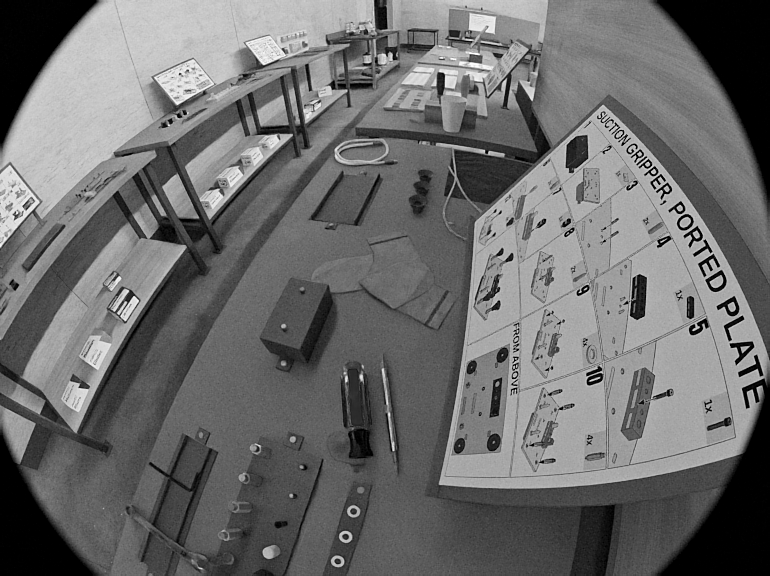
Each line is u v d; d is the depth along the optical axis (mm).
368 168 793
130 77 1222
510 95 1312
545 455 185
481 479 227
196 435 373
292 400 415
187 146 1982
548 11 758
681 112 233
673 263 149
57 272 1122
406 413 398
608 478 129
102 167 1171
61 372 1045
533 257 321
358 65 4741
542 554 253
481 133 945
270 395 419
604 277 212
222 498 319
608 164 249
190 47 1576
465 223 635
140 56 1212
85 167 1165
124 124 1342
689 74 192
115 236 1538
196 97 1795
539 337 258
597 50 457
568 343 222
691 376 109
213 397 415
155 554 244
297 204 704
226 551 265
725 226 109
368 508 319
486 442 250
